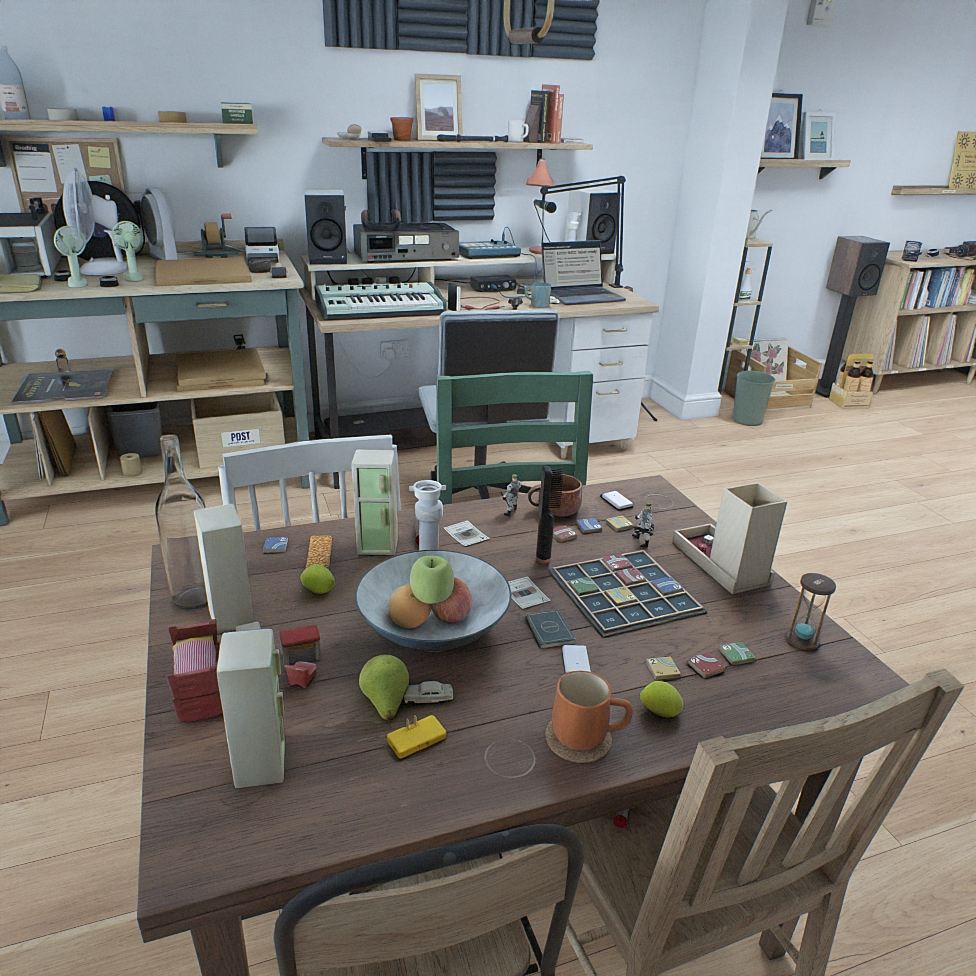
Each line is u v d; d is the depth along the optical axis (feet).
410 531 5.549
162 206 9.967
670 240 13.614
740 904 4.121
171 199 10.743
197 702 3.820
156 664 4.224
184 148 10.521
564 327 11.519
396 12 10.640
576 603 4.835
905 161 14.519
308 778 3.583
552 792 3.564
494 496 11.172
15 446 11.138
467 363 9.067
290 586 4.906
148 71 10.002
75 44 9.630
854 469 12.416
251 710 3.320
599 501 6.049
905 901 5.806
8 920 5.426
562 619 4.661
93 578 9.043
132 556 9.475
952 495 11.736
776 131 13.210
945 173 14.951
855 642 4.618
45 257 9.294
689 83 12.464
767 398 13.641
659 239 13.533
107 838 6.027
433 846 3.362
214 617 4.403
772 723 4.003
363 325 10.098
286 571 5.051
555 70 11.683
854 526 10.788
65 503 10.545
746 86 11.612
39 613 8.437
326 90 10.780
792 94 13.083
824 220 14.504
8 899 5.561
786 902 4.144
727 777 3.084
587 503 6.013
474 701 4.064
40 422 10.019
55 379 10.251
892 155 14.364
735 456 12.686
